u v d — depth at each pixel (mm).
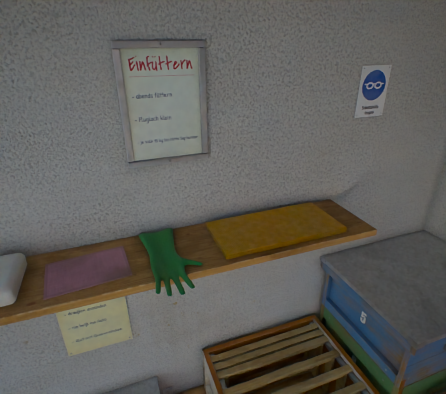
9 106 748
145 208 969
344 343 1332
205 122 916
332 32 953
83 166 859
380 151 1208
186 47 821
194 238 974
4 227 851
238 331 1333
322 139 1094
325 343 1311
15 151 789
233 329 1317
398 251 1339
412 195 1372
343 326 1287
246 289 1252
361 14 962
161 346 1216
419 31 1056
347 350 1320
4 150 780
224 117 941
